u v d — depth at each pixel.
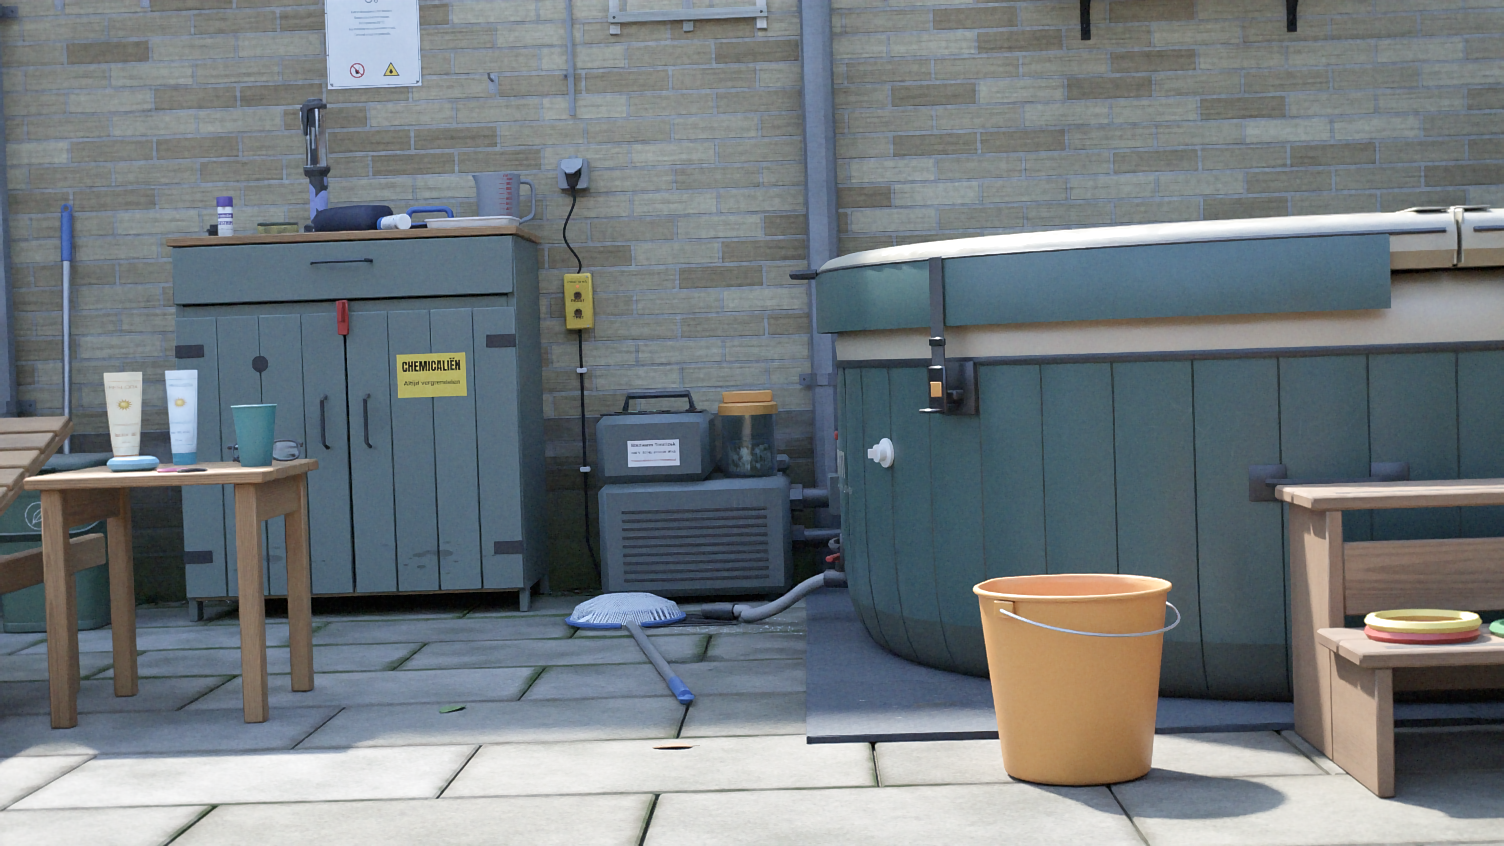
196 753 3.258
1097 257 3.319
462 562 4.913
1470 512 3.195
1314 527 2.947
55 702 3.523
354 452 4.913
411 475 4.910
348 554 4.921
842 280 3.838
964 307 3.496
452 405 4.902
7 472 3.767
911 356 3.677
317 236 4.900
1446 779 2.759
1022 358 3.451
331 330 4.906
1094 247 3.320
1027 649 2.780
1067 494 3.405
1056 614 2.752
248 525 3.502
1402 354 3.195
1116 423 3.354
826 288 3.947
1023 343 3.452
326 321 4.906
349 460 5.356
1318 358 3.218
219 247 4.909
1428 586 2.878
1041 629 2.763
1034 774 2.805
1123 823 2.570
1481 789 2.692
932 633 3.686
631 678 3.861
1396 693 3.258
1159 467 3.312
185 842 2.642
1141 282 3.282
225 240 4.908
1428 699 3.274
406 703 3.670
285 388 4.914
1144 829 2.534
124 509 3.839
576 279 5.313
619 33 5.320
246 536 3.503
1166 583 2.853
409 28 5.346
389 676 3.989
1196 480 3.292
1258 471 3.244
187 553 4.931
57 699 3.522
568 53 5.320
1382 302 3.163
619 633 4.495
